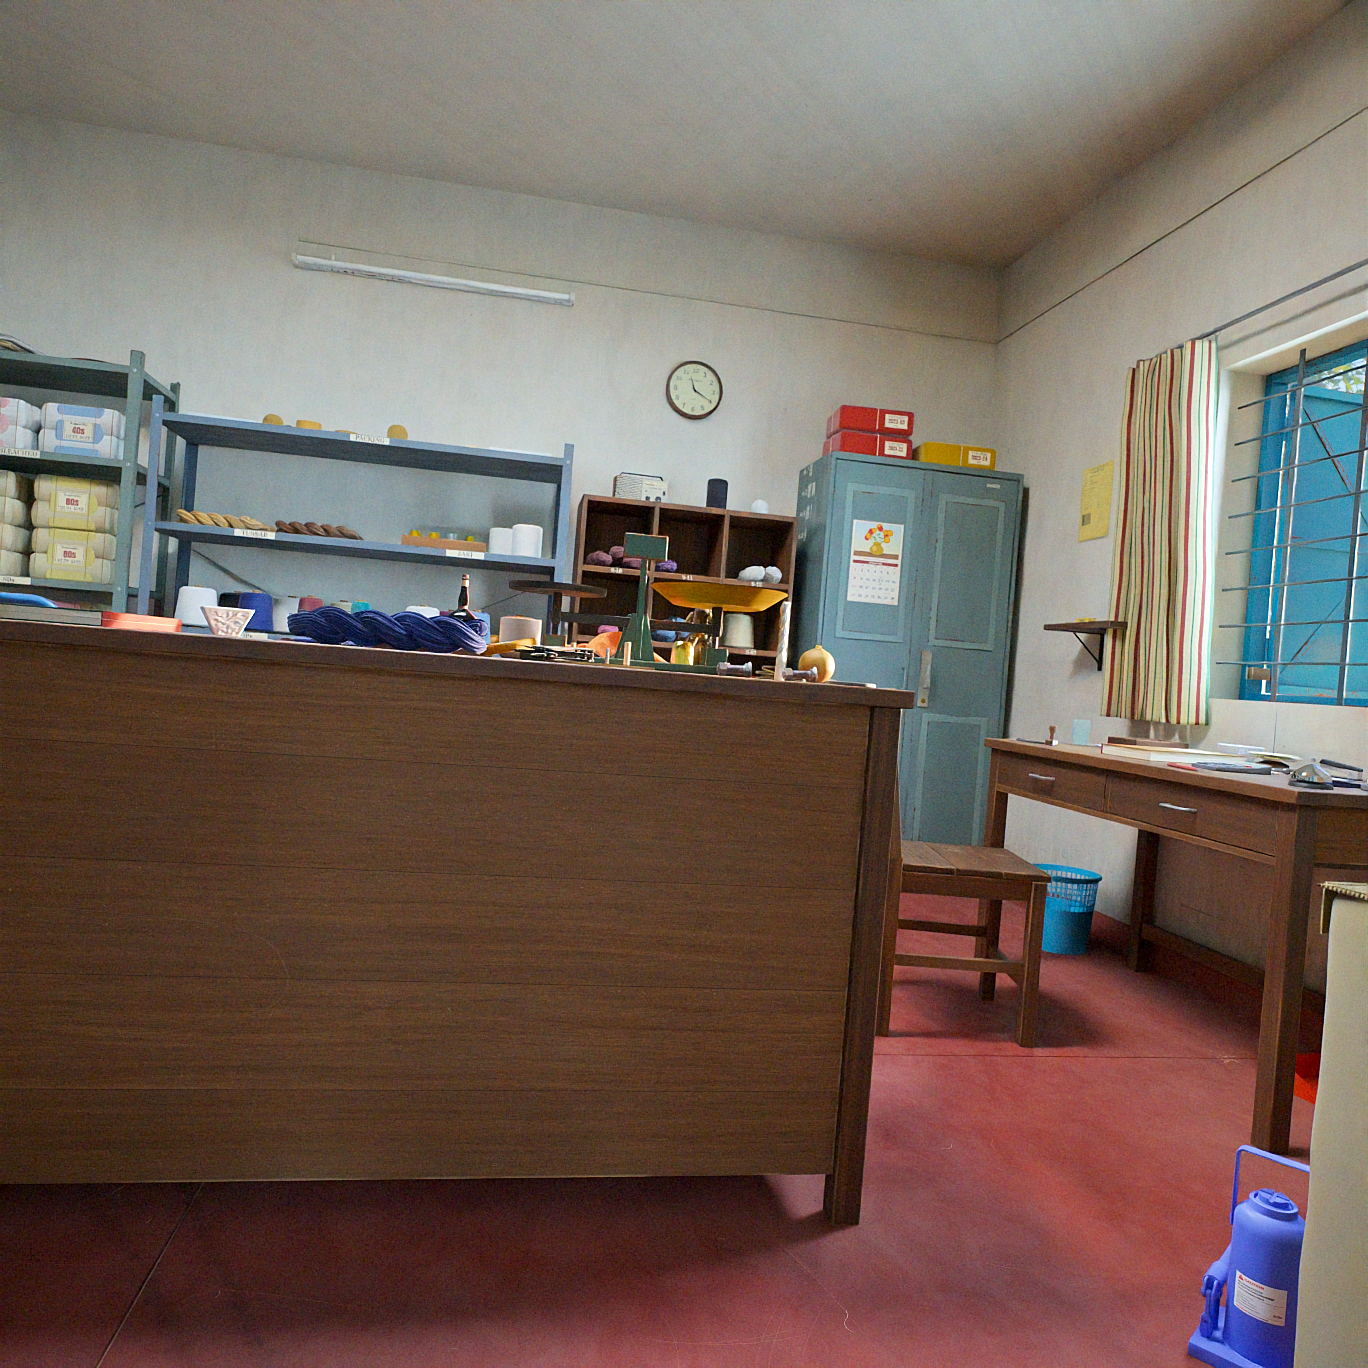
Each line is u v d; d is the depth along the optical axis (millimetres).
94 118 4104
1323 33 2968
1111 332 3931
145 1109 1466
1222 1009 3021
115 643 1416
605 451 4566
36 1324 1267
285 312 4309
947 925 2935
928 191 4158
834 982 1648
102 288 4180
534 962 1560
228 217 4259
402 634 1577
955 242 4609
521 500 4505
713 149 3960
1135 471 3465
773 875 1625
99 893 1447
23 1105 1437
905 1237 1628
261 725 1480
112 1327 1273
